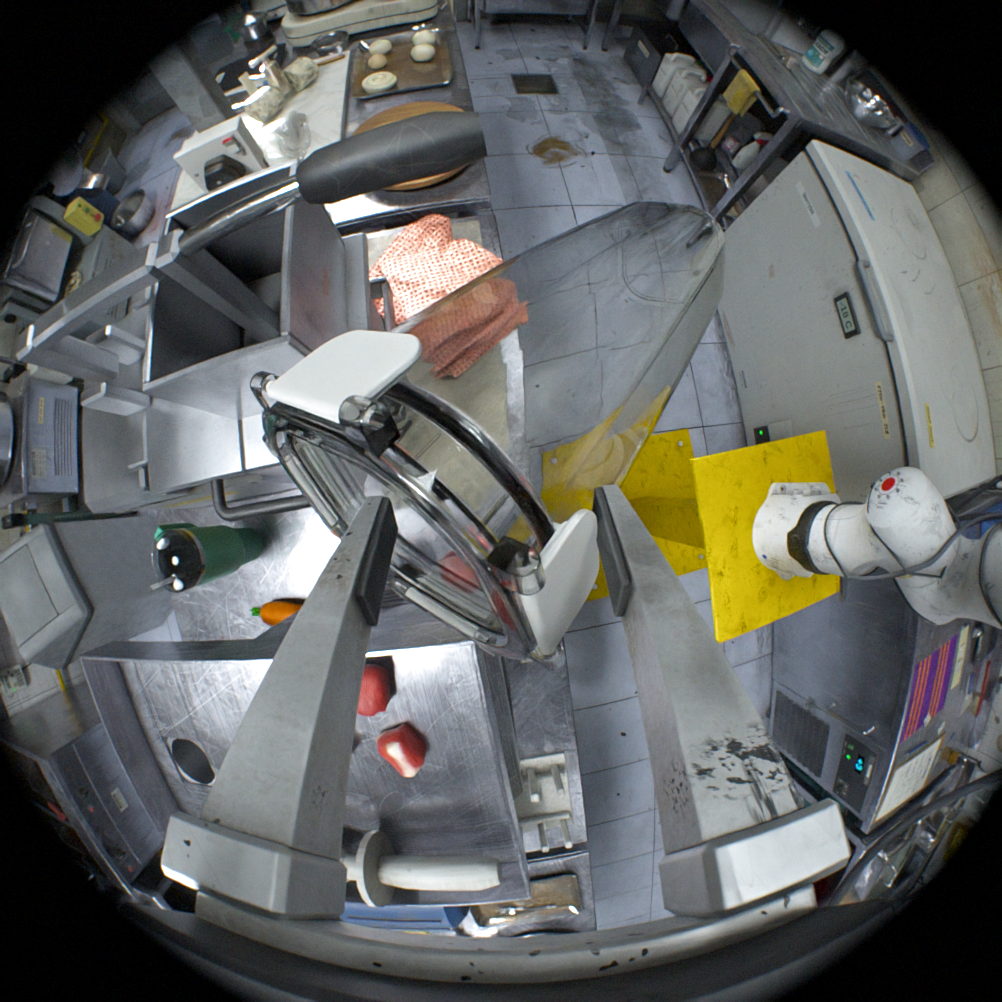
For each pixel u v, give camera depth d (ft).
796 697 4.072
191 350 0.774
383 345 0.300
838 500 2.047
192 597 1.931
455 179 1.985
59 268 2.707
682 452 4.891
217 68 3.885
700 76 3.593
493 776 0.921
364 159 0.460
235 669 0.880
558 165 4.799
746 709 0.180
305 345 0.718
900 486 1.093
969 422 2.267
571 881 2.068
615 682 4.929
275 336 0.981
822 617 3.638
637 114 4.859
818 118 2.049
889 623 2.644
